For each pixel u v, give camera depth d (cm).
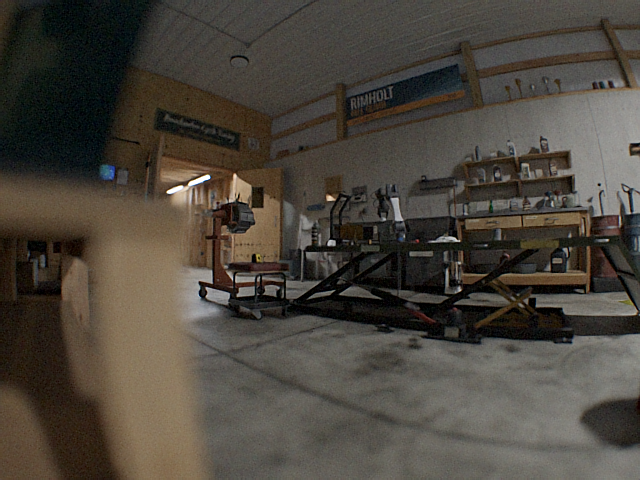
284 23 353.1
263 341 152.5
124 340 21.8
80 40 22.1
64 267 113.4
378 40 388.0
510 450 48.6
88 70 24.0
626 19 181.2
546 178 281.3
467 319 187.1
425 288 367.3
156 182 364.7
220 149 554.3
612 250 123.8
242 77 490.1
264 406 82.0
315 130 572.3
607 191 240.9
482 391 82.7
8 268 89.0
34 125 21.6
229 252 740.2
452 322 143.9
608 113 232.8
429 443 59.2
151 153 433.0
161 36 347.5
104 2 22.3
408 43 388.6
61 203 17.7
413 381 98.4
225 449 57.8
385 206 242.3
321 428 70.2
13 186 14.6
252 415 75.9
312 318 211.7
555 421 53.7
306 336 164.3
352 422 73.0
